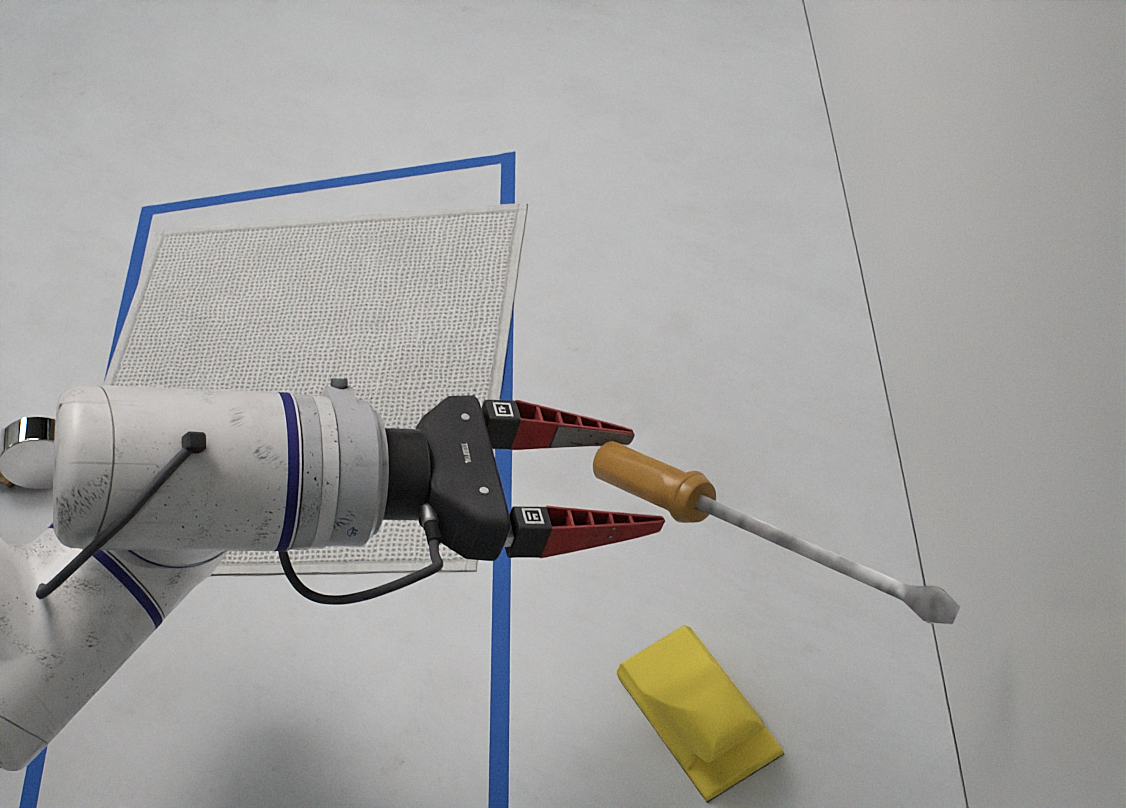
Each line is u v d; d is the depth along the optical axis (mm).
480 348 1440
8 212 1706
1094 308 551
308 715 1221
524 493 1326
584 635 1225
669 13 1724
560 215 1542
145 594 976
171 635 1294
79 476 857
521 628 1239
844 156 1452
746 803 1109
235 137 1717
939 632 1141
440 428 982
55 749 1240
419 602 1273
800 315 1402
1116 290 516
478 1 1803
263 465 893
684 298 1440
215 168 1688
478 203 1574
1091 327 559
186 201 1660
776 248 1461
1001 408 770
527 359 1425
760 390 1354
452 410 997
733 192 1520
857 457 1289
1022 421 717
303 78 1766
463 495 945
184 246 1608
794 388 1348
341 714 1217
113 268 1611
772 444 1314
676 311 1431
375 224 1577
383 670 1236
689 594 1232
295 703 1230
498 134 1639
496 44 1742
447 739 1186
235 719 1230
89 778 1217
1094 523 590
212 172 1684
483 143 1634
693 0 1732
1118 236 505
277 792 1181
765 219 1488
